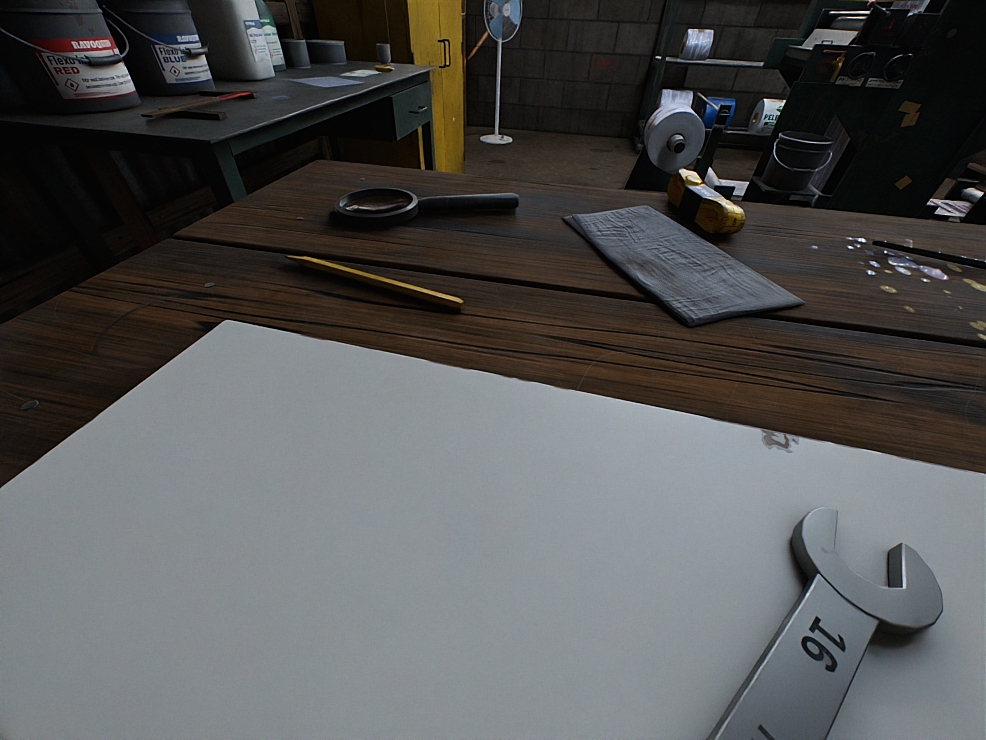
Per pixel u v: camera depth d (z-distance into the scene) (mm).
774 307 249
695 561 119
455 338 220
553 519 128
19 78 799
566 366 205
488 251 300
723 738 86
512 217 351
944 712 95
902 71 1643
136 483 133
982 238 348
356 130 1512
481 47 4000
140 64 973
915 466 148
